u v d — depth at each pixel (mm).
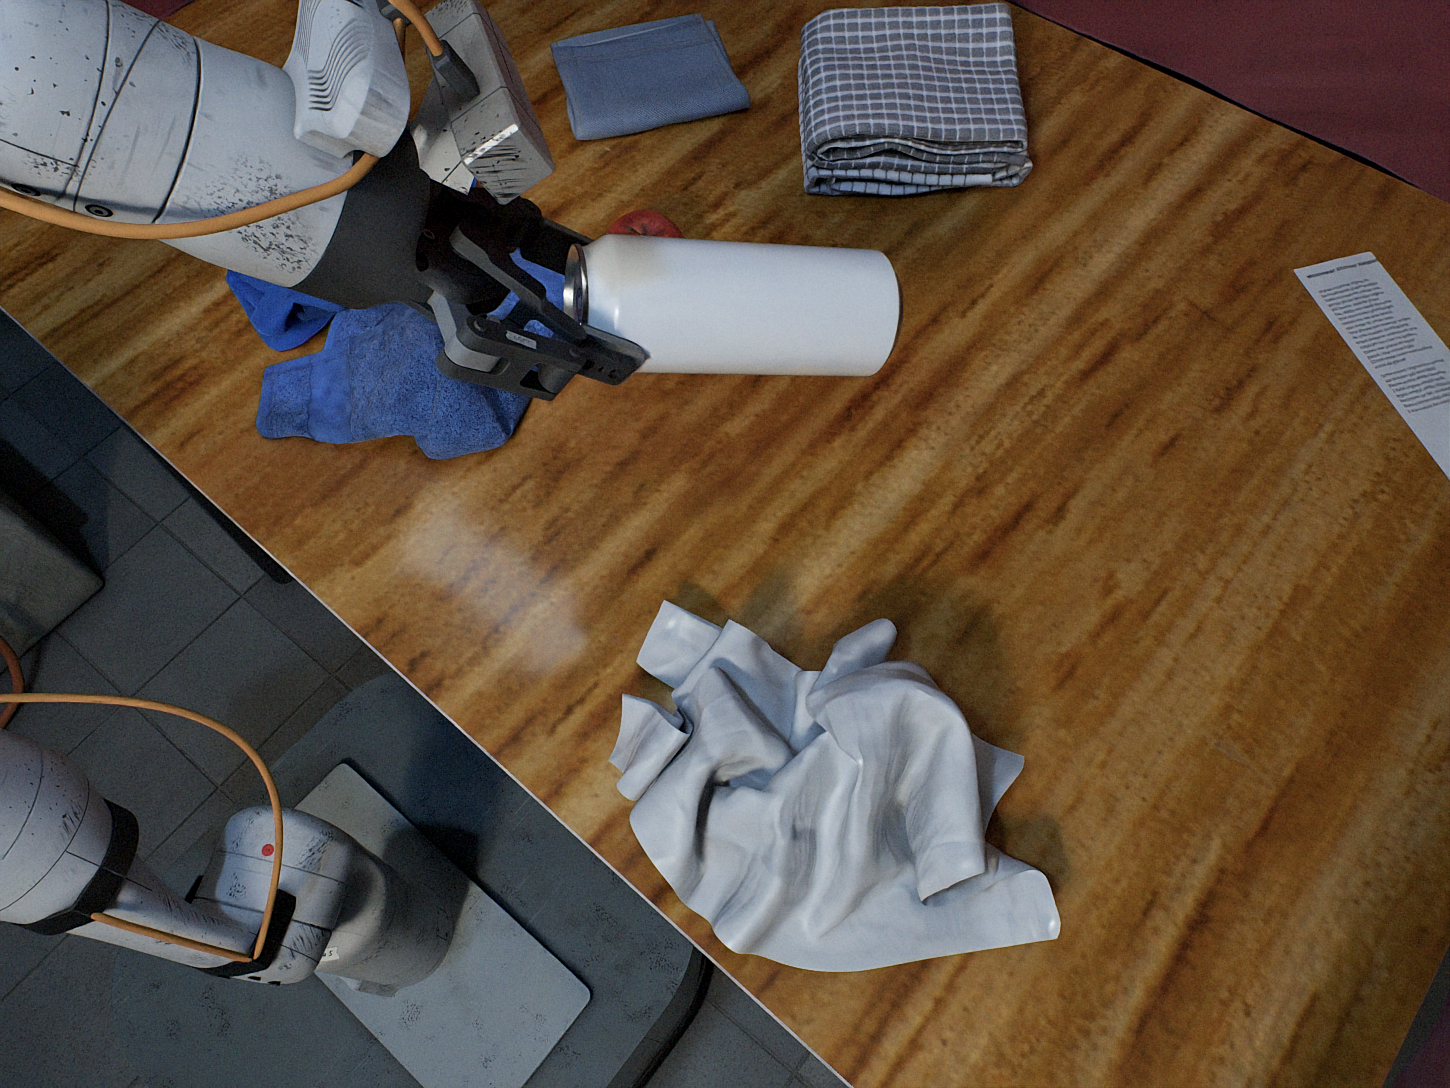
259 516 670
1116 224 779
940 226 782
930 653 613
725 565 645
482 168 347
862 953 528
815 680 557
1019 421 693
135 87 309
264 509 672
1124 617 622
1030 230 778
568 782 580
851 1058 509
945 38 787
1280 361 713
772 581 639
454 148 373
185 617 1432
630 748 574
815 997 523
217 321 752
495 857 972
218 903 632
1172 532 649
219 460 692
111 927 559
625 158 826
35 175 309
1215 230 774
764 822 509
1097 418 693
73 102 299
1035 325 733
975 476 673
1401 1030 510
